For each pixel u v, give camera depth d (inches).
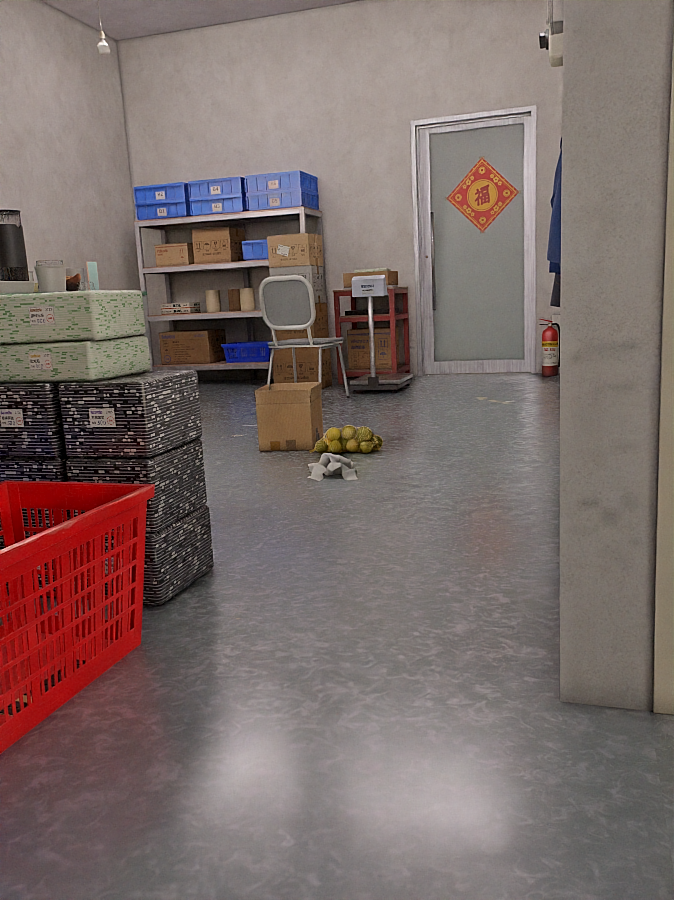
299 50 273.73
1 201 235.47
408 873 41.27
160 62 289.13
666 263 49.44
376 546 94.32
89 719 58.26
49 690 58.85
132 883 41.67
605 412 52.45
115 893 41.06
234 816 46.47
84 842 45.04
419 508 109.91
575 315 51.81
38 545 55.08
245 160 286.92
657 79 47.88
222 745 53.87
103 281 284.48
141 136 296.88
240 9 266.82
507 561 86.87
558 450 143.60
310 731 54.99
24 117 245.01
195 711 58.51
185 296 304.44
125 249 297.85
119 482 77.31
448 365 283.63
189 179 294.64
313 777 49.76
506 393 224.40
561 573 55.43
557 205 173.62
